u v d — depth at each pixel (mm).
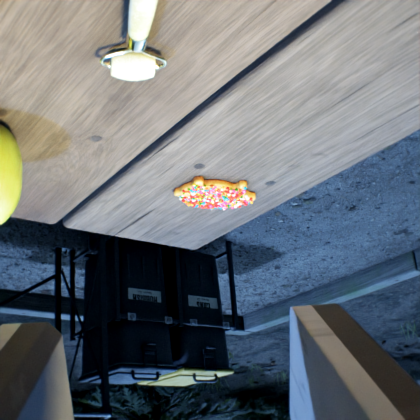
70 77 354
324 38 338
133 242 2571
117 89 370
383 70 369
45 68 344
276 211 2550
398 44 345
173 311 2625
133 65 328
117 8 304
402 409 57
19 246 2694
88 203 525
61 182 478
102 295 2323
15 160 376
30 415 70
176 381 2684
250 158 465
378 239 2965
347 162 482
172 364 2471
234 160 466
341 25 328
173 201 527
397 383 63
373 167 2233
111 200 515
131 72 329
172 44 334
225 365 2613
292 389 97
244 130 426
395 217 2712
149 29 304
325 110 409
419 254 3128
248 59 352
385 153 2136
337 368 69
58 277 2694
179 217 559
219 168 476
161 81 366
